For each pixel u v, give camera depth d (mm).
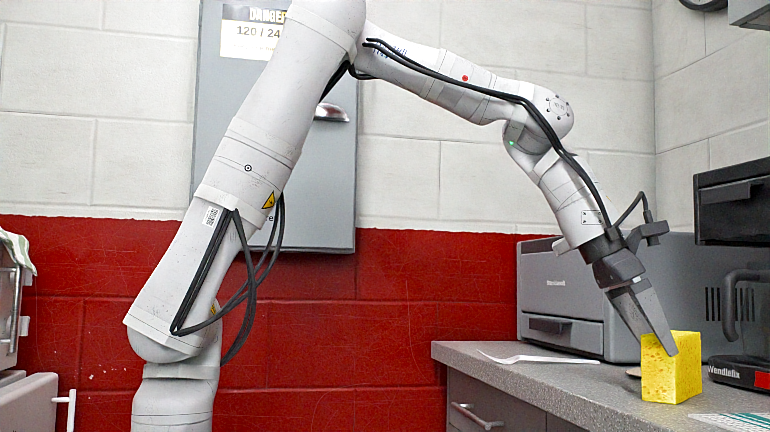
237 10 1364
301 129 738
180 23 1436
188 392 722
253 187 715
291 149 733
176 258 704
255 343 1404
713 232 926
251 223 724
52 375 1259
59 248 1340
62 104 1368
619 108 1645
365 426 1436
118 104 1392
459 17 1577
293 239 1343
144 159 1392
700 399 775
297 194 1354
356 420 1433
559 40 1628
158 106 1409
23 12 1370
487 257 1533
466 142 1550
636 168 1639
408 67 769
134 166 1387
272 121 717
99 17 1401
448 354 1327
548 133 786
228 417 1377
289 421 1403
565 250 856
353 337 1449
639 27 1680
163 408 697
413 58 799
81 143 1369
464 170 1542
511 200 1560
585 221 781
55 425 1307
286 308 1424
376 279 1472
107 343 1342
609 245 778
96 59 1392
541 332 1329
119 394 1337
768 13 946
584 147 1614
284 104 721
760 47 1315
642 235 789
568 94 1619
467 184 1540
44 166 1349
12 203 1330
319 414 1417
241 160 711
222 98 1340
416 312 1484
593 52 1645
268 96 720
